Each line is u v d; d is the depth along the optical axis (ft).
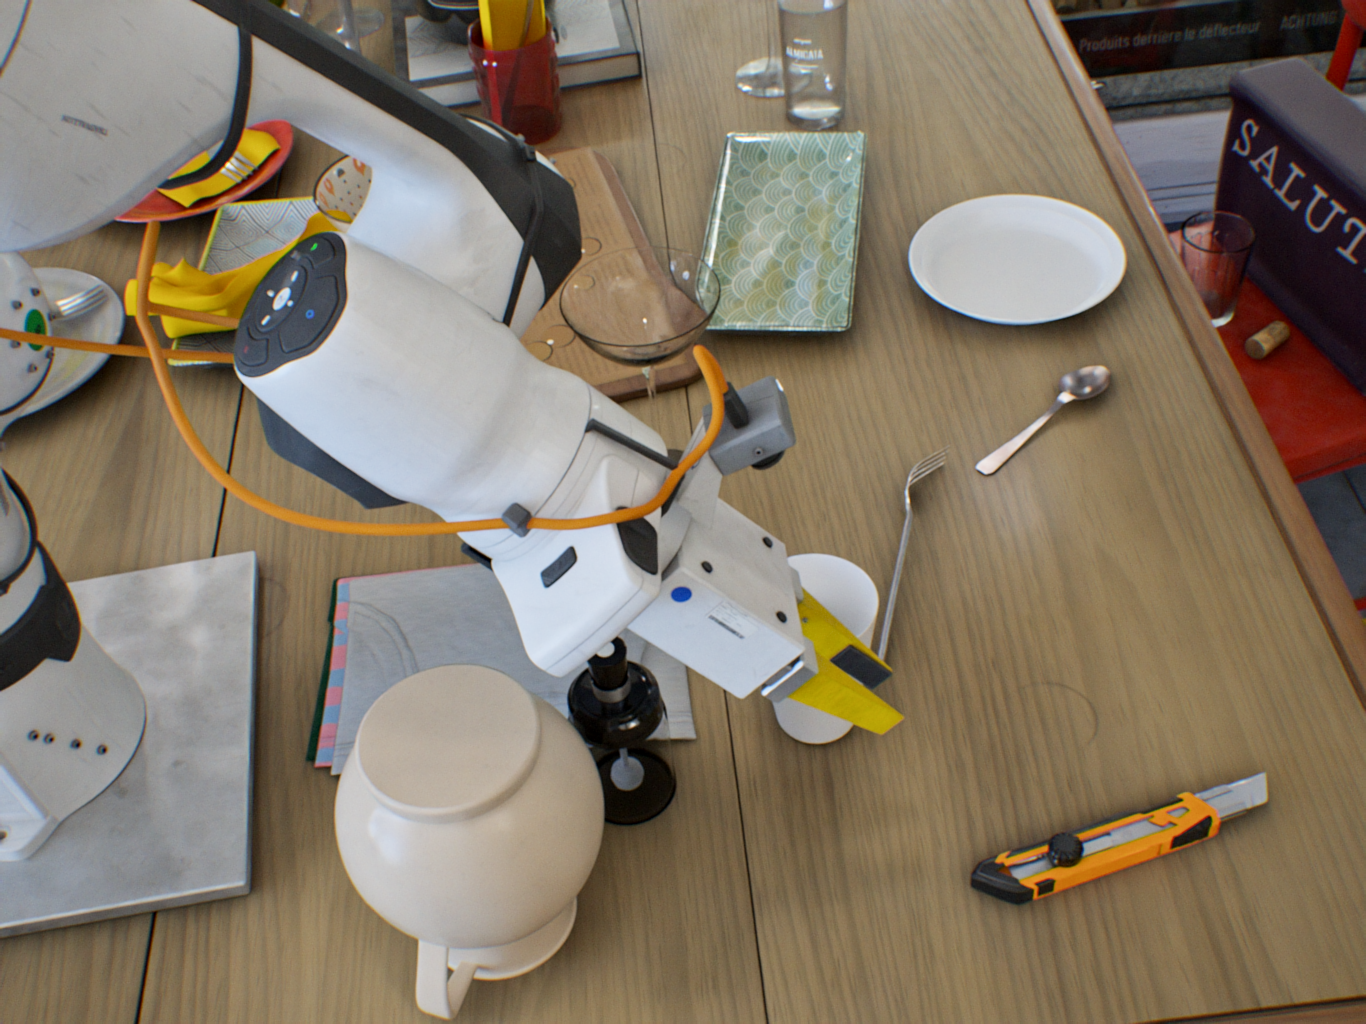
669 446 3.967
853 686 2.606
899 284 4.336
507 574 2.324
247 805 3.264
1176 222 7.122
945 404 3.984
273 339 2.122
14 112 1.779
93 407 4.278
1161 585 3.512
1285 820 3.071
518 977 2.984
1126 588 3.515
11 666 3.048
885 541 3.678
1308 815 3.074
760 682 2.510
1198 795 3.080
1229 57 6.656
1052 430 3.885
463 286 2.411
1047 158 4.689
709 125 4.975
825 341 4.196
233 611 3.642
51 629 3.112
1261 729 3.223
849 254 4.334
